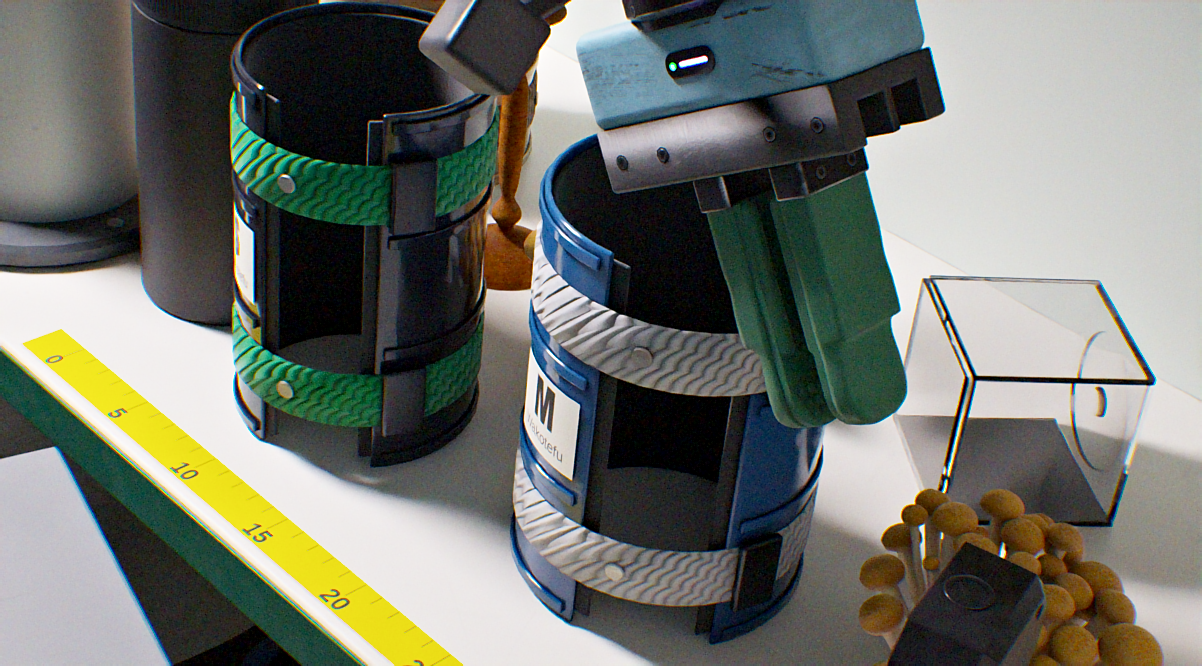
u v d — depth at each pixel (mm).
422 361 798
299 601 746
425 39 533
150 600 1292
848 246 577
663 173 589
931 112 565
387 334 782
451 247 777
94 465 834
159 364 864
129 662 663
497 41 523
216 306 887
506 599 757
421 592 755
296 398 799
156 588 1303
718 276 779
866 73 546
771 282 589
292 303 871
